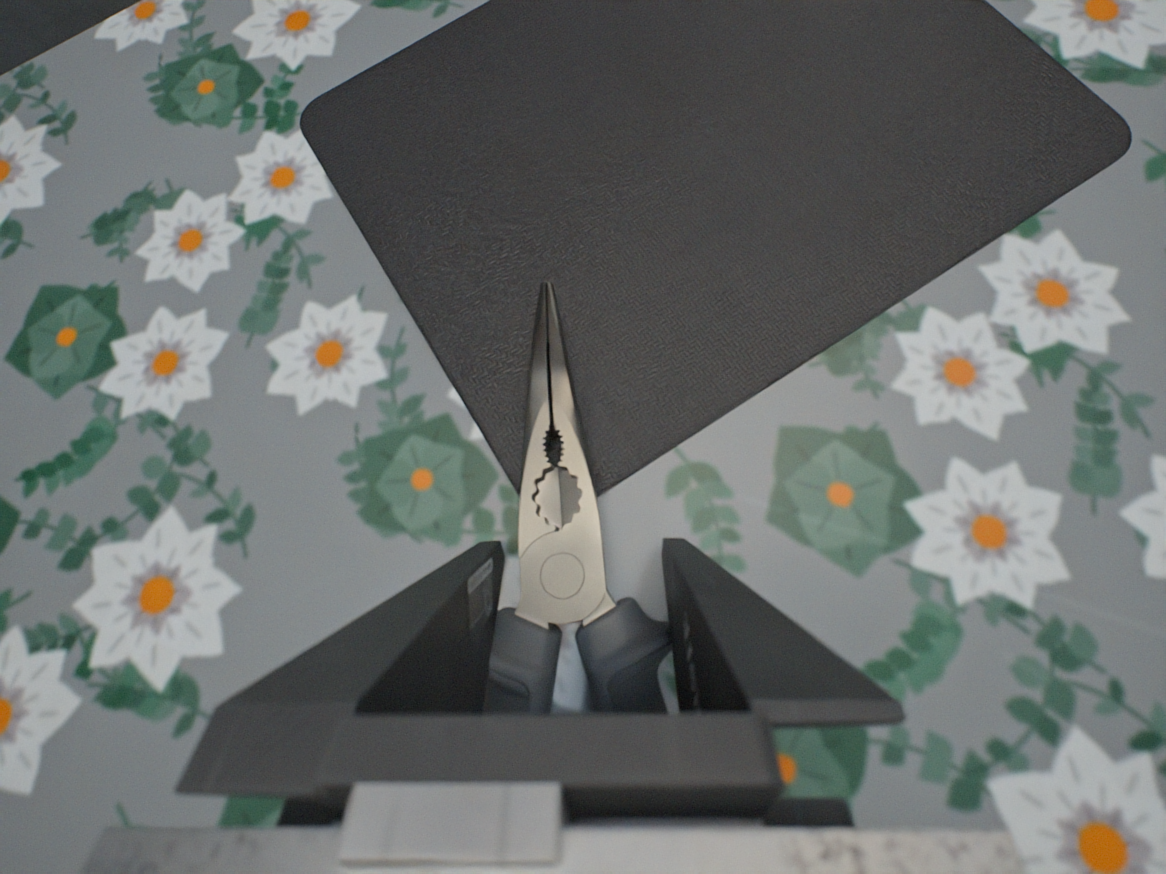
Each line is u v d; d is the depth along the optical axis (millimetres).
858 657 159
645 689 143
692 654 109
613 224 199
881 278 185
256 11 242
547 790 56
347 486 183
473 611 127
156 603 178
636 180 203
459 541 176
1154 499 163
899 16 212
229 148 223
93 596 181
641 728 60
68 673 175
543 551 155
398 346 195
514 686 142
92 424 197
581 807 63
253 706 68
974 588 161
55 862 161
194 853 57
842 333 182
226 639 174
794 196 196
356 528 180
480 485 180
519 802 55
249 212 215
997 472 169
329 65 231
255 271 208
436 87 221
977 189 191
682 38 218
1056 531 163
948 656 157
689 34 218
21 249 219
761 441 177
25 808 166
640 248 195
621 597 168
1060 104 197
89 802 165
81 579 182
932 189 192
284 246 209
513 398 185
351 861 53
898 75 205
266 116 226
